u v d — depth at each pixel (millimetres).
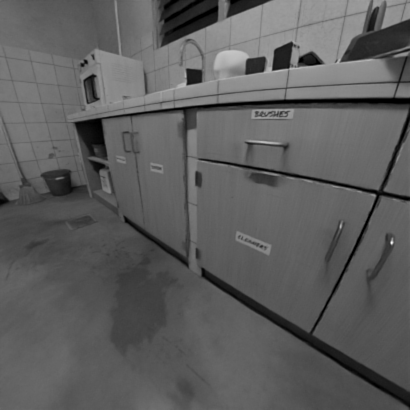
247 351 582
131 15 1421
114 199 1620
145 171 894
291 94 373
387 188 320
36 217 1425
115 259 998
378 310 390
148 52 1426
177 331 643
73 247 1078
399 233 326
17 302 699
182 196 757
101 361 534
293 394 469
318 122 364
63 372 495
